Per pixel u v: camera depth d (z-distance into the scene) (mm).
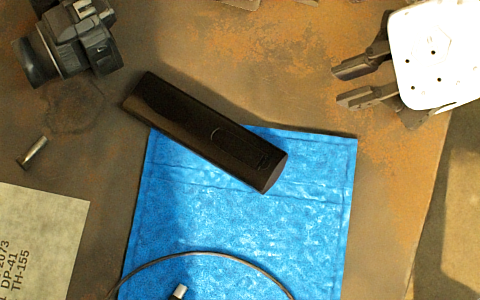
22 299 873
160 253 885
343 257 881
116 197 911
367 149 926
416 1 974
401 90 772
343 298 871
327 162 917
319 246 885
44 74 907
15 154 930
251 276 876
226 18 983
